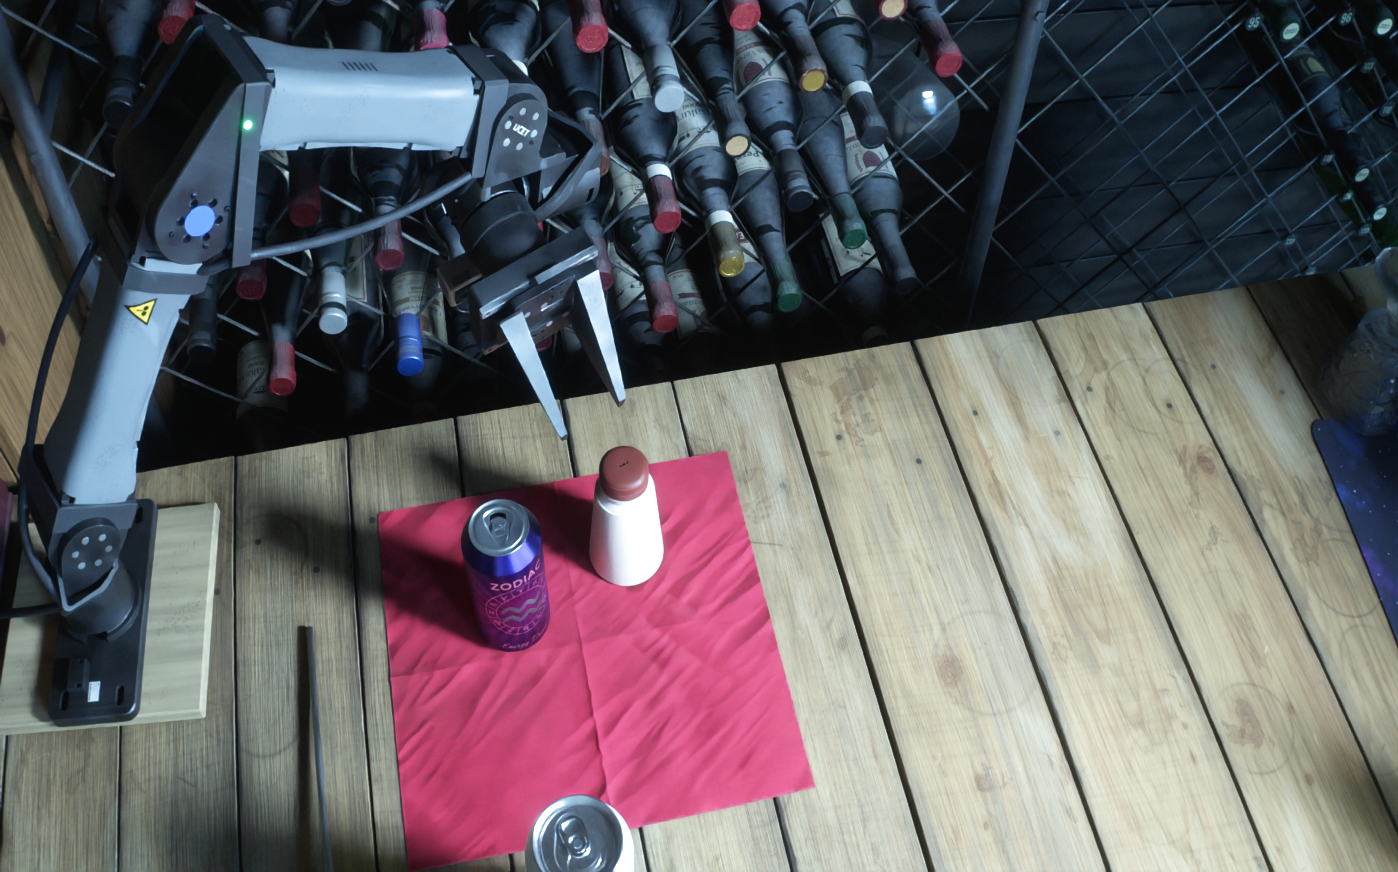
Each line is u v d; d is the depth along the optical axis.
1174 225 1.919
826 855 0.872
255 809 0.871
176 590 0.958
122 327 0.768
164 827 0.857
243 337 1.544
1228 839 0.881
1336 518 1.056
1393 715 0.942
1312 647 0.979
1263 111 1.770
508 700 0.933
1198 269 2.018
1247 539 1.041
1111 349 1.162
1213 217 1.927
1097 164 1.776
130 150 0.740
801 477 1.064
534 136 0.903
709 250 1.597
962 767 0.914
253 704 0.920
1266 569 1.023
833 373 1.132
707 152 1.341
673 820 0.884
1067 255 1.912
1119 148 1.761
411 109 0.824
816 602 0.994
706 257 1.733
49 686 0.901
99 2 1.034
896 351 1.150
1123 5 1.563
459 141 0.867
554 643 0.962
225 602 0.970
